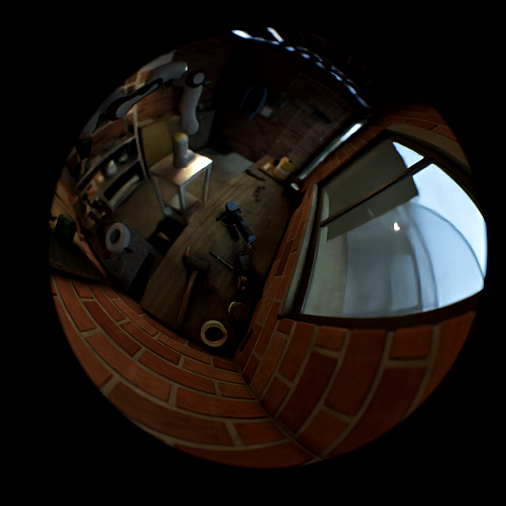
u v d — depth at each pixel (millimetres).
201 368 239
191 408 65
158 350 188
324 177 740
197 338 404
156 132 645
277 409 123
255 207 779
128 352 89
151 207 1128
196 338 402
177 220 1105
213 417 66
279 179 983
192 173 693
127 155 549
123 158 510
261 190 857
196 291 479
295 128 1430
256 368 290
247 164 2194
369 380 68
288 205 941
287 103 1050
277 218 837
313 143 1557
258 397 186
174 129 372
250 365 319
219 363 327
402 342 69
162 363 151
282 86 781
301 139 1574
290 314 385
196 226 566
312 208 645
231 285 564
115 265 298
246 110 1264
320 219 594
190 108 293
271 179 959
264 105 1162
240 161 2135
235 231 662
